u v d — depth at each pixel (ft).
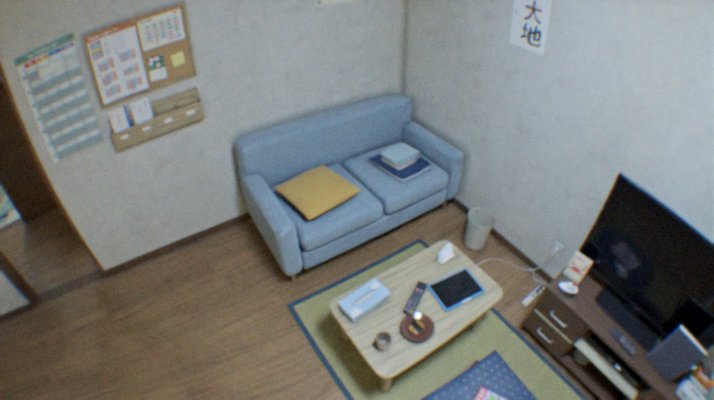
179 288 6.782
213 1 5.266
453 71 7.181
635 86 3.720
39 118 4.292
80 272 6.875
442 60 7.330
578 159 5.209
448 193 8.177
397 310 5.127
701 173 3.068
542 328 5.311
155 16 4.768
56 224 8.288
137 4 4.468
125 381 4.862
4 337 4.851
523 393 4.437
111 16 4.292
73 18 3.849
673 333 3.076
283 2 6.026
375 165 7.965
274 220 5.960
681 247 3.152
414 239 7.942
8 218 8.447
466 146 7.749
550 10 4.503
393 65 8.423
